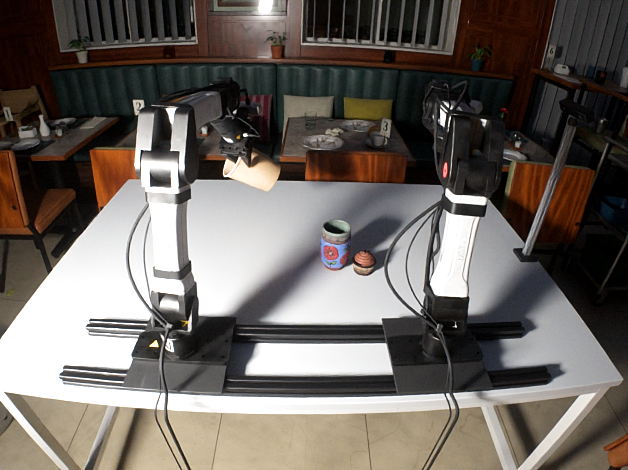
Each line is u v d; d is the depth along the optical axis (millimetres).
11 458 1202
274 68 2721
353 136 2183
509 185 1680
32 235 1833
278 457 1350
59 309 856
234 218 1250
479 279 1030
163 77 2716
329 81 2781
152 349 727
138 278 974
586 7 2619
